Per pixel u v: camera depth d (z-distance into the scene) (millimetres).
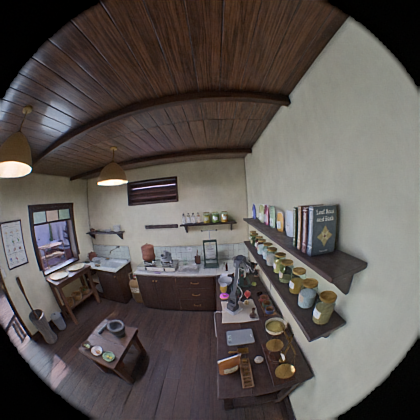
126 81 548
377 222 319
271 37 302
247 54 454
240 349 807
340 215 548
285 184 1155
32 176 1113
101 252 2829
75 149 1166
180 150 2032
